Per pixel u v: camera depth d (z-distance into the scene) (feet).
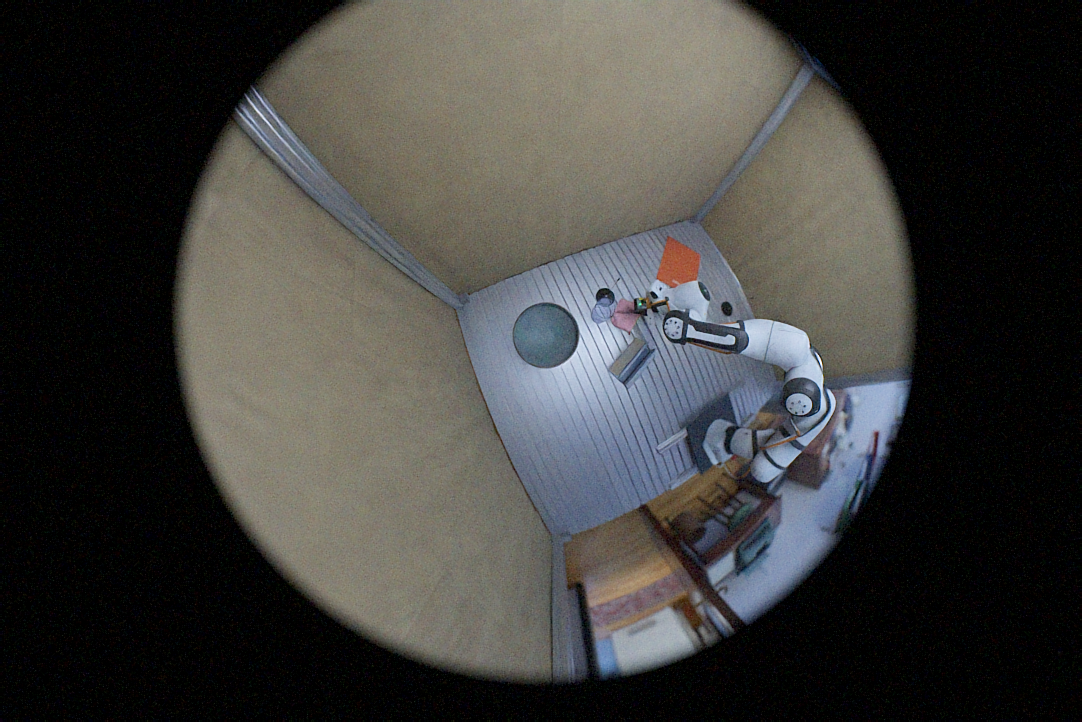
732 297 2.735
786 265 1.716
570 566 3.084
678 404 2.302
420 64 0.389
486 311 2.727
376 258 1.215
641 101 0.909
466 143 0.947
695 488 3.661
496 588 0.542
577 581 2.827
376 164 0.762
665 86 0.770
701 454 1.956
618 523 3.547
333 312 0.708
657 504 3.642
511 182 1.396
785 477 2.134
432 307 2.051
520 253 2.415
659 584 2.388
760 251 2.124
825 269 1.069
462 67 0.492
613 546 3.277
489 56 0.480
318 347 0.555
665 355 2.502
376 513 0.415
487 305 2.751
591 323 2.653
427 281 1.892
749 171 1.671
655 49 0.483
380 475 0.574
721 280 2.810
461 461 1.288
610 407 2.345
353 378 0.709
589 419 2.311
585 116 1.006
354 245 0.969
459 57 0.434
